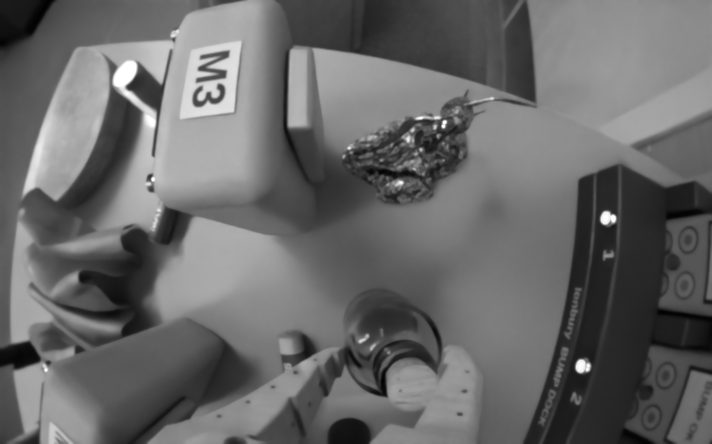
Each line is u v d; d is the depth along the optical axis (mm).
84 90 166
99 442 61
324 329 180
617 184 145
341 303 182
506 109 196
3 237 1048
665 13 279
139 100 144
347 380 176
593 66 549
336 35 960
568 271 184
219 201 72
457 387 74
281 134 78
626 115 300
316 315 181
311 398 88
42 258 152
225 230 186
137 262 178
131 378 90
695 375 86
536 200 189
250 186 71
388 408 174
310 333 179
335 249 185
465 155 188
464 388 73
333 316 181
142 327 178
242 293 182
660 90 340
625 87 442
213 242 185
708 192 115
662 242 139
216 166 69
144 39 1159
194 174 69
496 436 171
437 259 185
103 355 90
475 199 189
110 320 157
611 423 126
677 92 200
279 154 76
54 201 151
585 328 151
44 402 61
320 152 107
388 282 183
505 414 173
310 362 99
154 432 90
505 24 1118
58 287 134
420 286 183
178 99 71
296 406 79
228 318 180
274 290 182
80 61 169
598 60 527
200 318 180
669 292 130
